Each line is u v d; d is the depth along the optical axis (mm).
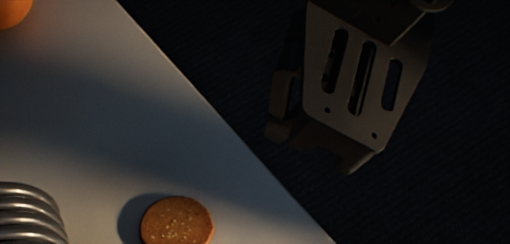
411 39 493
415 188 1582
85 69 767
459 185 1583
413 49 490
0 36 785
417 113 1653
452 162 1605
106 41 780
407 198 1573
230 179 715
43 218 605
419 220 1553
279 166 1607
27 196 612
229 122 1652
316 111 447
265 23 1755
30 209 605
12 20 766
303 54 458
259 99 1674
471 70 1695
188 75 1701
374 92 467
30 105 751
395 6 462
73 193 712
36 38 783
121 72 765
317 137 455
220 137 734
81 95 755
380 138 457
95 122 742
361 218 1557
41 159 727
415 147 1620
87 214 703
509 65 1698
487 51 1714
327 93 454
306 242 689
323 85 476
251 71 1703
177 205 701
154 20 1763
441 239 1536
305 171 1602
